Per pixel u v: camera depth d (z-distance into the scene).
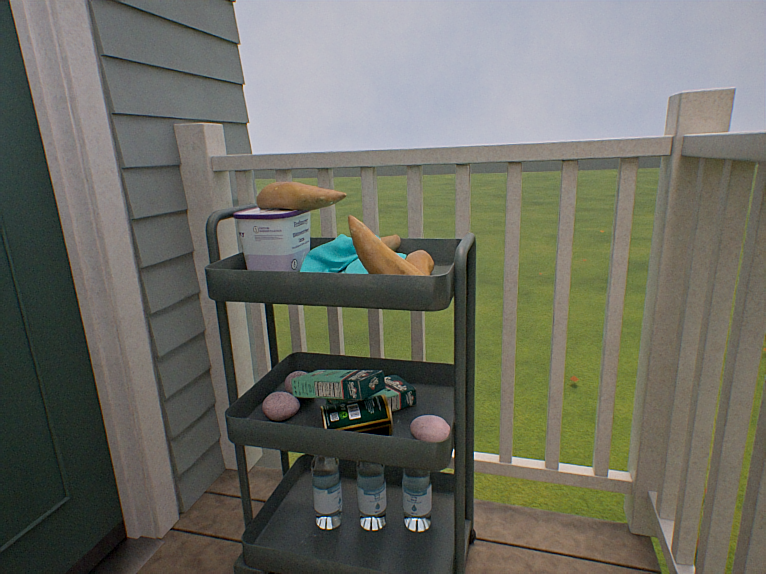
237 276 0.849
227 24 1.471
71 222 1.053
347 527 1.125
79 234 1.070
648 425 1.141
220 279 0.860
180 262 1.309
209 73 1.390
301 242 0.974
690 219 1.005
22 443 1.002
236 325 1.419
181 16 1.275
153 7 1.181
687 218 1.006
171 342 1.278
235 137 1.532
